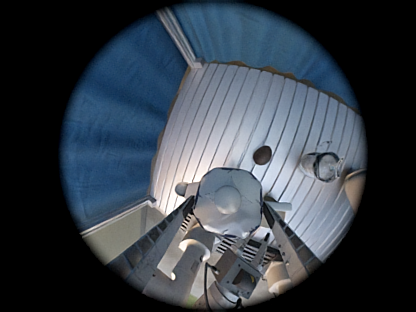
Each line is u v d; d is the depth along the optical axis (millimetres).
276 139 289
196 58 331
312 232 240
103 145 211
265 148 260
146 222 1624
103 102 165
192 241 269
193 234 294
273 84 279
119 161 294
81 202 166
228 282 119
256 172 314
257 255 192
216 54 302
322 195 235
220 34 203
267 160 254
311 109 241
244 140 323
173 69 323
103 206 253
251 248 283
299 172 266
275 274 205
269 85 293
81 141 149
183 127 398
